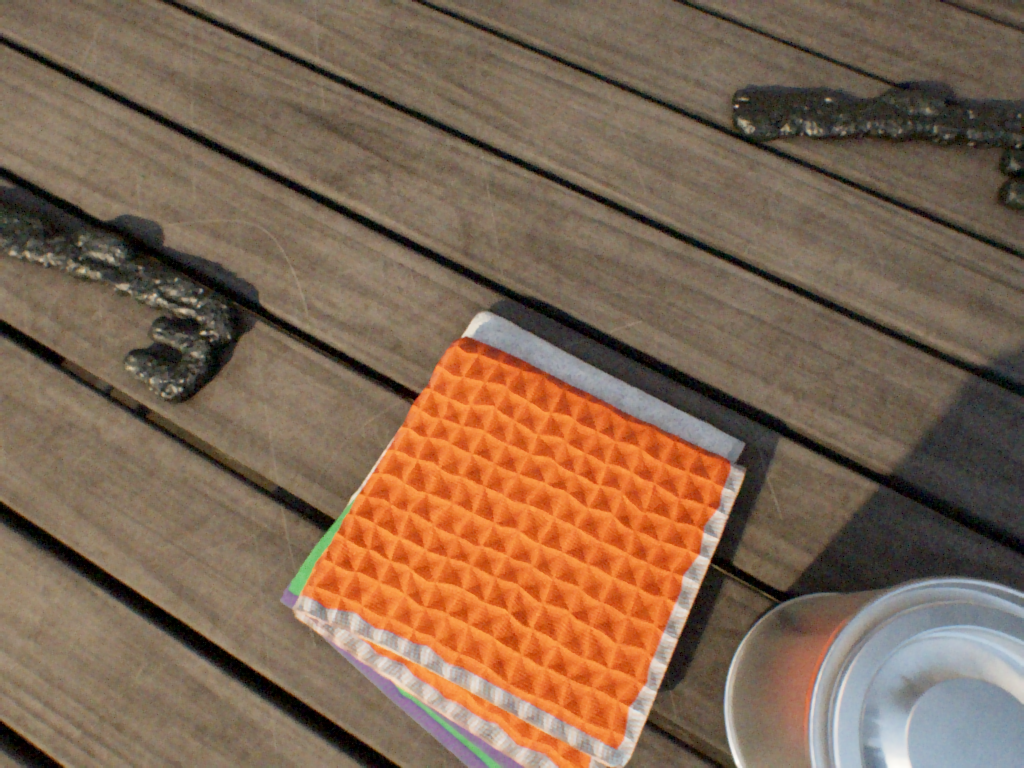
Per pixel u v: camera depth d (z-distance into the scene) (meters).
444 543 0.221
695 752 0.221
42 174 0.298
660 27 0.311
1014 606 0.164
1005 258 0.270
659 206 0.283
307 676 0.231
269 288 0.278
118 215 0.291
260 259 0.282
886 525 0.241
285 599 0.231
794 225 0.278
